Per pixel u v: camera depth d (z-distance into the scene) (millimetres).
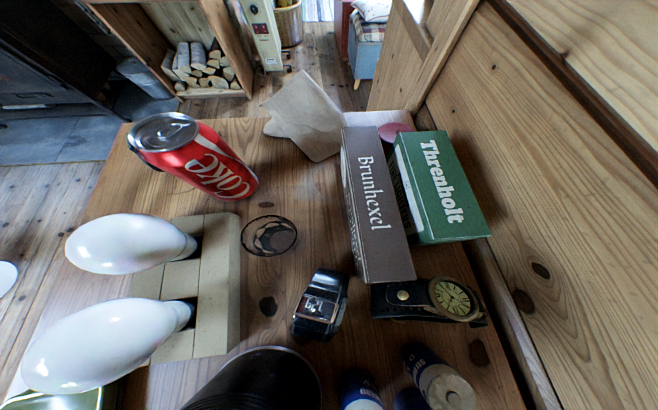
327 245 236
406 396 171
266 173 277
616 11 111
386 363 189
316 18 1928
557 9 137
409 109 342
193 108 1410
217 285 193
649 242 109
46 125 1325
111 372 109
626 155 119
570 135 137
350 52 1426
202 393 132
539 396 184
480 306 155
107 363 107
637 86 107
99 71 1193
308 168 281
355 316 205
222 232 215
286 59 1660
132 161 282
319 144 278
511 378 186
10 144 1256
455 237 152
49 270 950
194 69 1248
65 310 205
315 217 250
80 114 1268
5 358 809
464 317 143
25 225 1041
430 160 181
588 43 124
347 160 193
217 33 1028
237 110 1407
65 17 1057
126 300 133
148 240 139
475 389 182
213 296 189
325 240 238
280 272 222
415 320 190
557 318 160
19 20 880
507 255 199
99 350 106
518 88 168
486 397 180
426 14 348
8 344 828
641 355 117
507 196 191
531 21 153
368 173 186
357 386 159
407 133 195
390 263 153
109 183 267
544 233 162
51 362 99
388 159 233
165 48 1311
